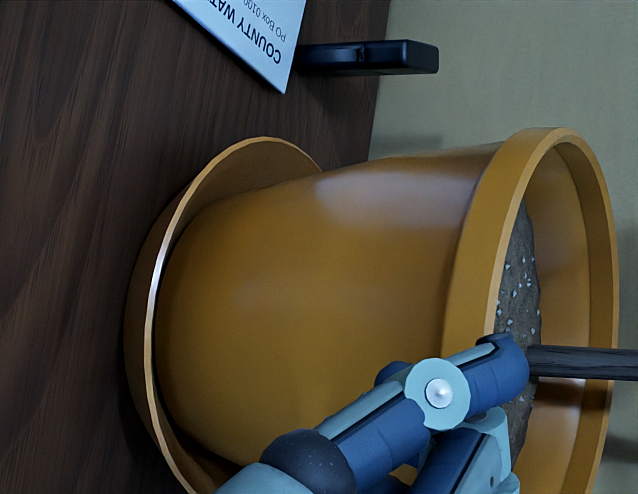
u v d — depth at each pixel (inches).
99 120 13.66
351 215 12.73
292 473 6.88
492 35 20.26
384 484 9.77
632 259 17.91
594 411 15.83
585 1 19.44
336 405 12.09
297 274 12.69
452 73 20.50
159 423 13.57
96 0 13.48
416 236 11.93
